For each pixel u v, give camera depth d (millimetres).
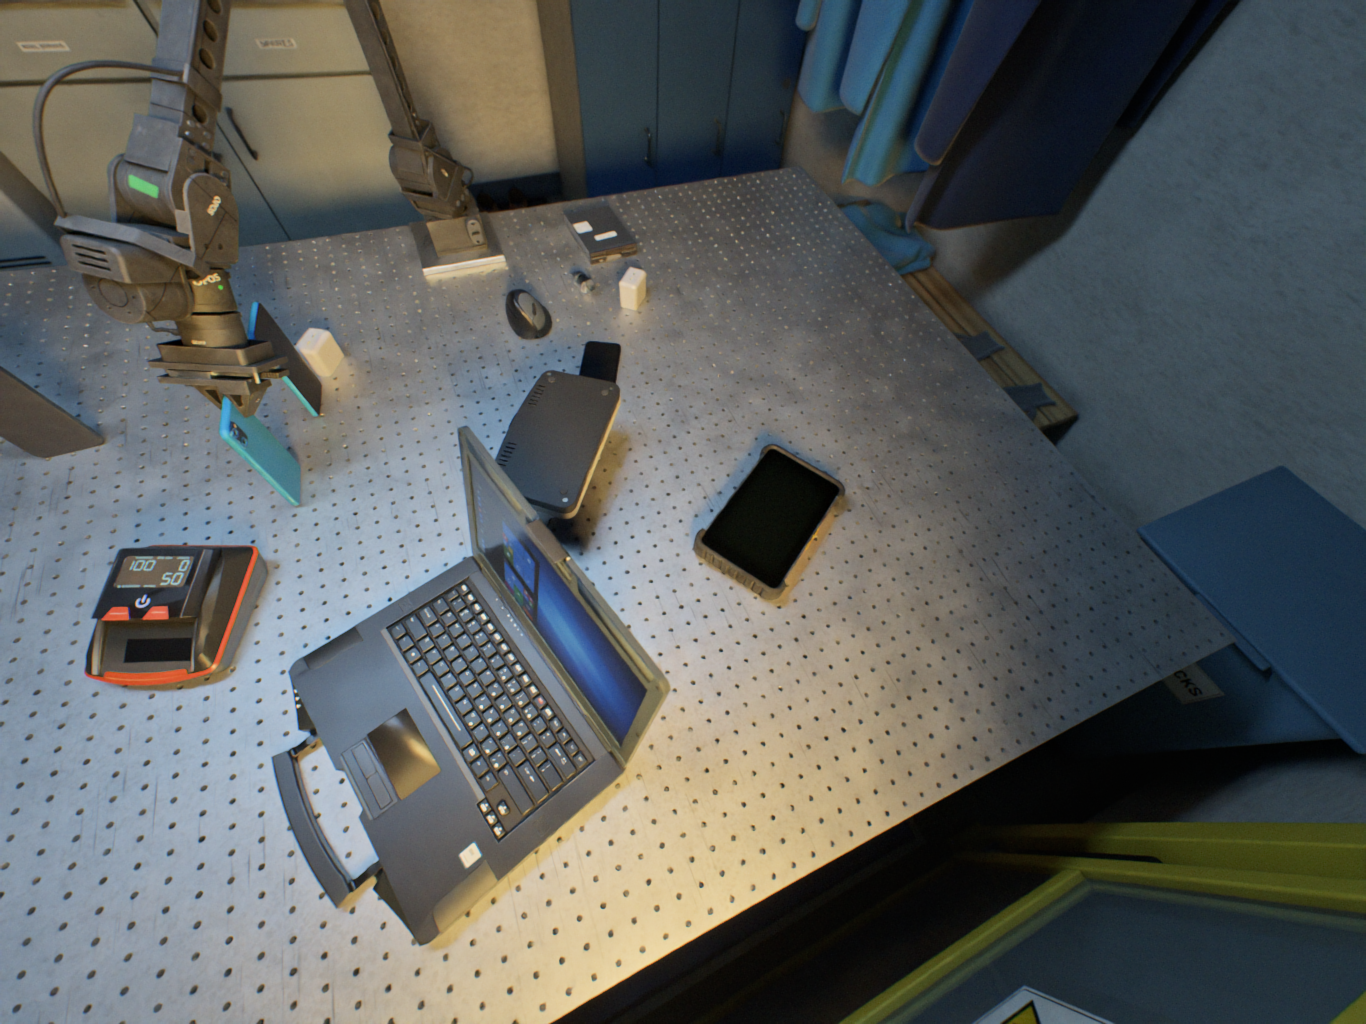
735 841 614
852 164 1358
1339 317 1080
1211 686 1055
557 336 996
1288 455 1202
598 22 1793
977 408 992
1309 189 1067
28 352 876
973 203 1231
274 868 570
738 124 2246
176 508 763
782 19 2009
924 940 938
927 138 1087
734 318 1061
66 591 696
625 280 1011
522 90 2243
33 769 601
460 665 664
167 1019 513
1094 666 756
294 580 724
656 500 835
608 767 620
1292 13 1030
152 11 1456
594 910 572
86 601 691
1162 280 1304
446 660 670
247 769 612
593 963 550
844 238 1229
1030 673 743
